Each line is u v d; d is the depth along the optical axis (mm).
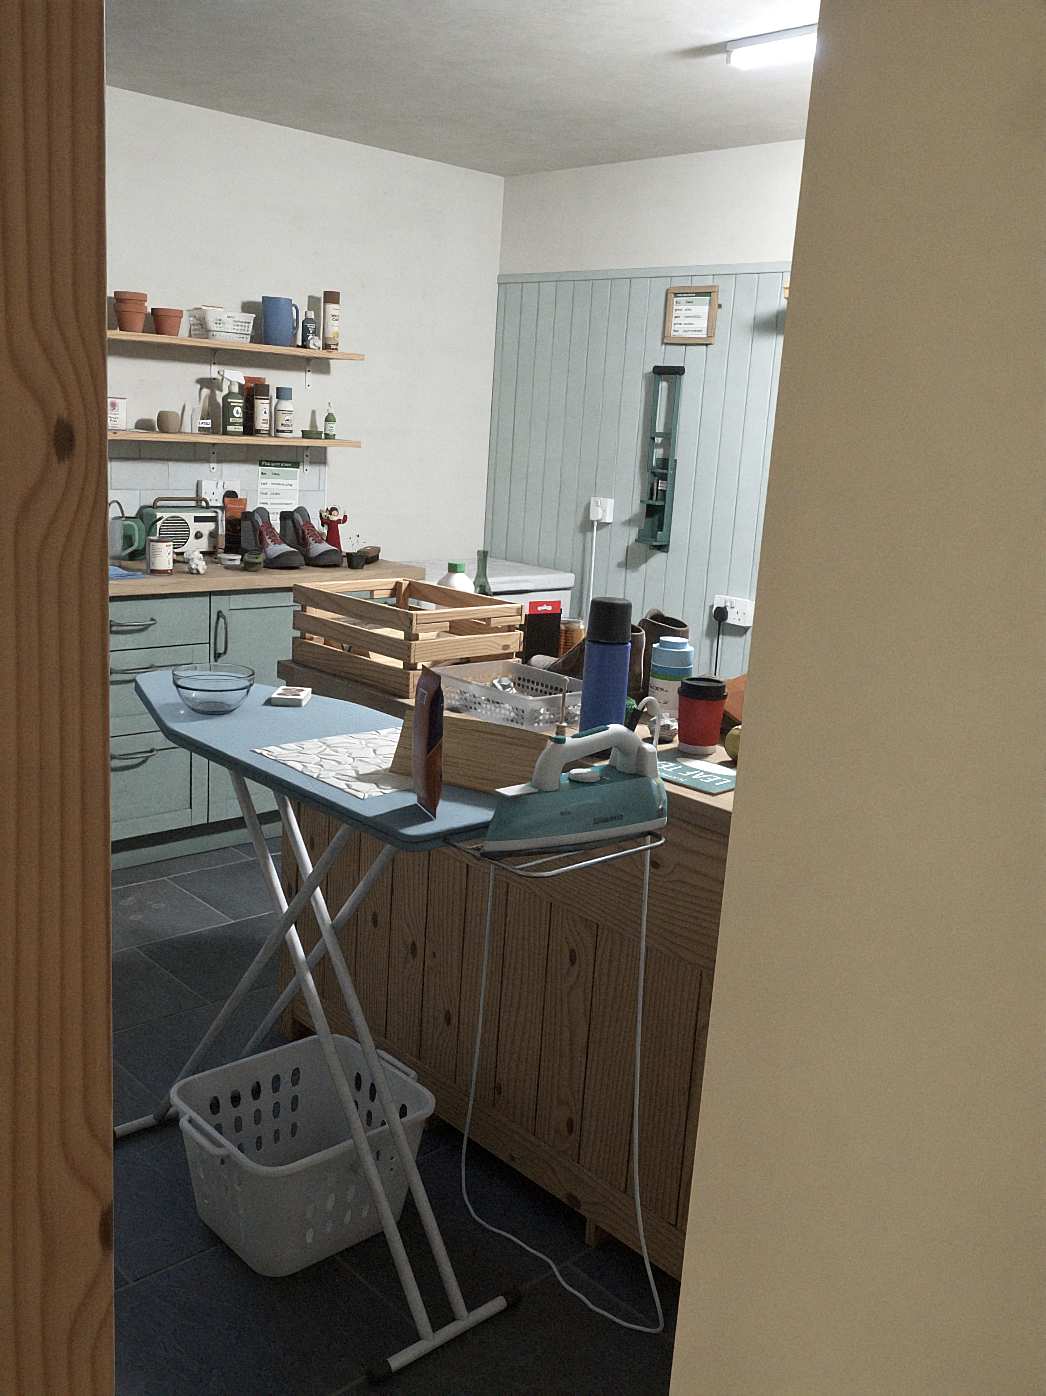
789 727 143
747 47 3017
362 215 4619
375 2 2931
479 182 4943
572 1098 2258
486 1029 2415
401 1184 2274
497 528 5261
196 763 3942
